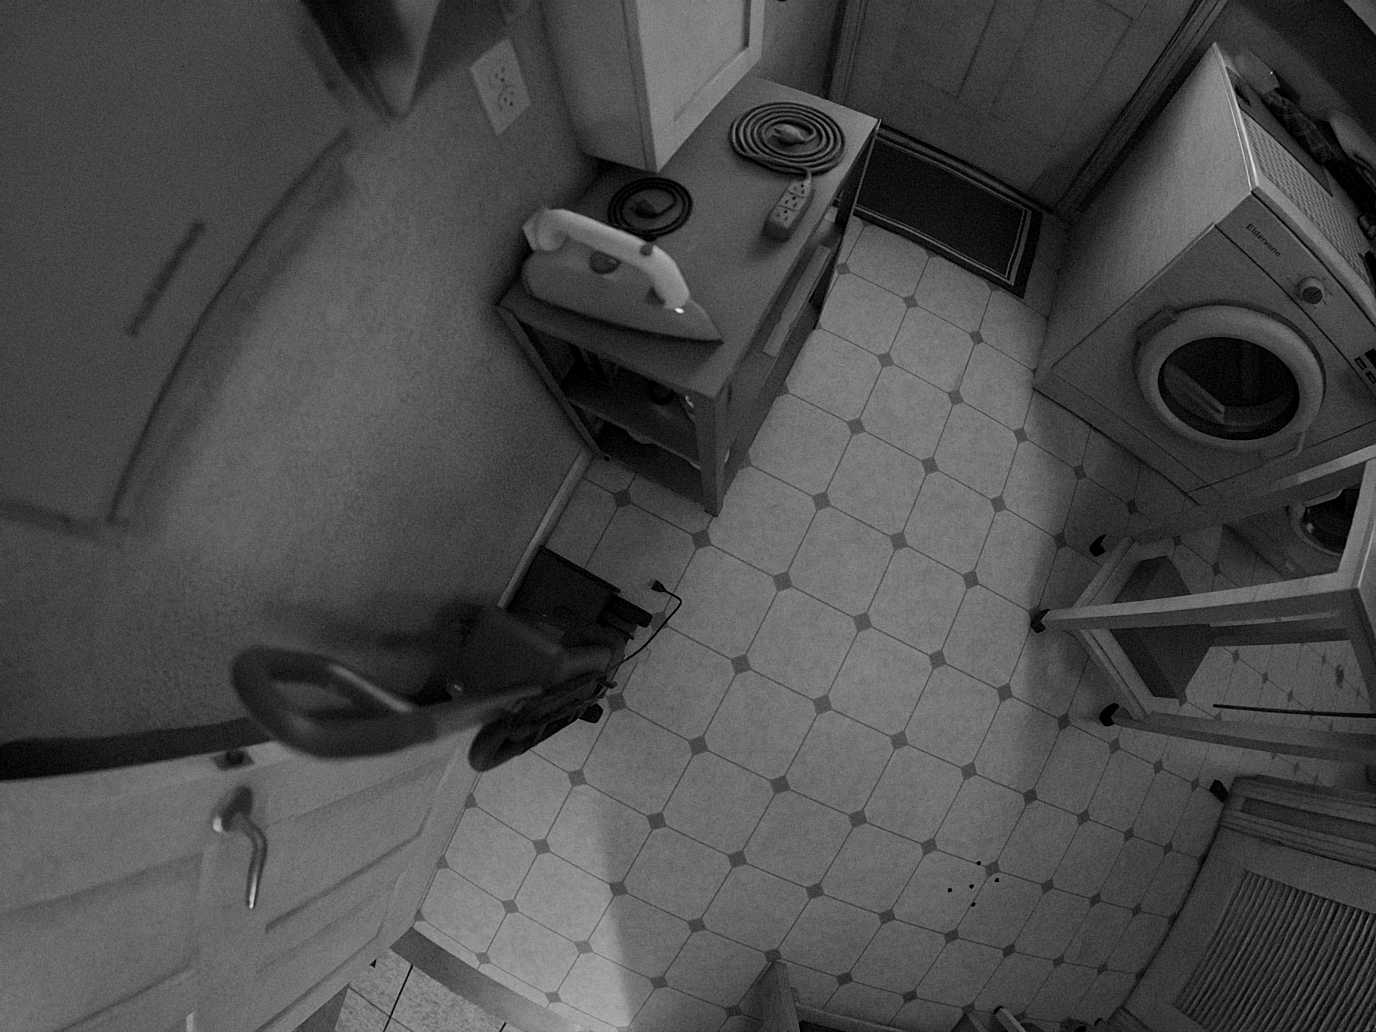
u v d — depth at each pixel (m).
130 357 0.200
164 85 0.132
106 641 0.305
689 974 1.174
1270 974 0.637
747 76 0.825
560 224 0.591
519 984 1.156
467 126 0.500
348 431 0.583
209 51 0.144
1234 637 0.991
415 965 1.152
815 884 1.229
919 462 1.446
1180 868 1.177
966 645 1.349
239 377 0.392
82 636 0.274
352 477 0.625
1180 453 1.274
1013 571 1.386
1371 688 0.396
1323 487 0.589
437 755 0.954
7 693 0.182
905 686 1.331
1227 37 0.652
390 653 0.891
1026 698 1.317
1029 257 1.581
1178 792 1.235
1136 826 1.222
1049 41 1.045
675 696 1.332
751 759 1.300
